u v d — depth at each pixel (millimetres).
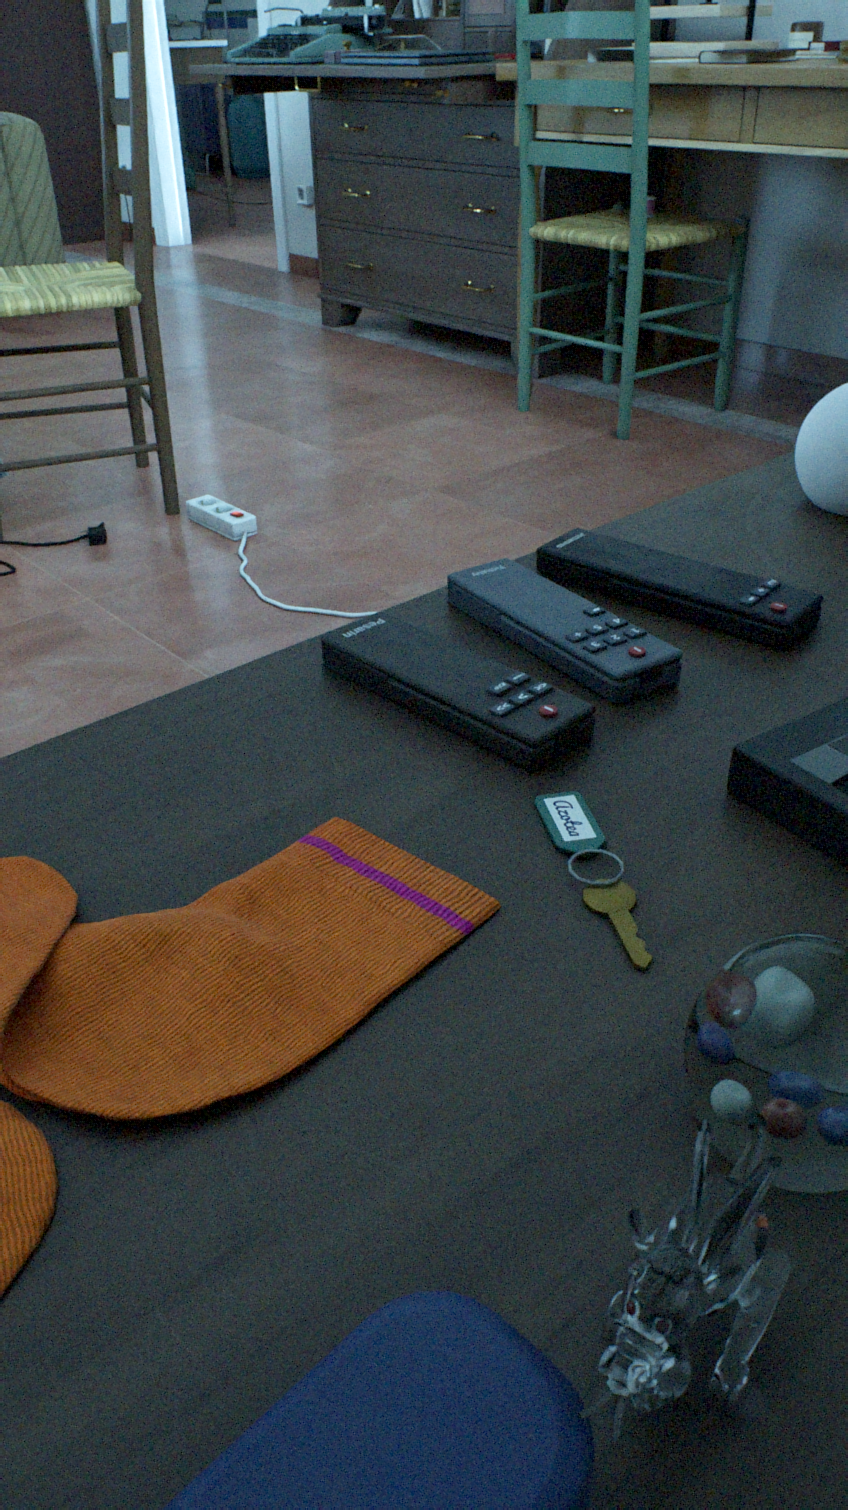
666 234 2522
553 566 710
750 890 458
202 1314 312
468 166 3089
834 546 753
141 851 488
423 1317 268
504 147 2971
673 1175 346
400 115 3206
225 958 417
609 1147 355
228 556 2155
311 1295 316
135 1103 366
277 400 3053
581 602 644
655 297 3380
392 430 2805
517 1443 243
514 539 2196
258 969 416
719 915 446
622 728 565
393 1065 385
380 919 443
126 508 2384
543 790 521
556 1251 325
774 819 495
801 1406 288
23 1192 341
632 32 2259
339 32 3041
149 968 420
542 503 2357
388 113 3238
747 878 464
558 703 549
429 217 3266
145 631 1892
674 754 544
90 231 5427
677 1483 273
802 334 3071
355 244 3548
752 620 634
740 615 639
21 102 5025
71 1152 358
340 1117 367
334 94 3378
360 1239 330
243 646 1839
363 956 426
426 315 3427
